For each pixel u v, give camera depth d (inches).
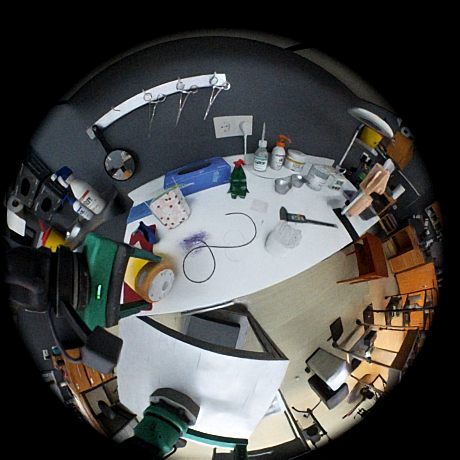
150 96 3.51
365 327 19.86
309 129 9.65
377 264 15.56
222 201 12.66
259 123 9.84
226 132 10.69
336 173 13.72
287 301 36.47
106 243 2.83
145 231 10.86
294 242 6.83
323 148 12.96
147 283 5.97
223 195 13.10
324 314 30.83
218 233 10.87
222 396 5.49
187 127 9.06
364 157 10.30
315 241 9.37
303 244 9.42
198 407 4.48
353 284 32.17
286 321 33.27
